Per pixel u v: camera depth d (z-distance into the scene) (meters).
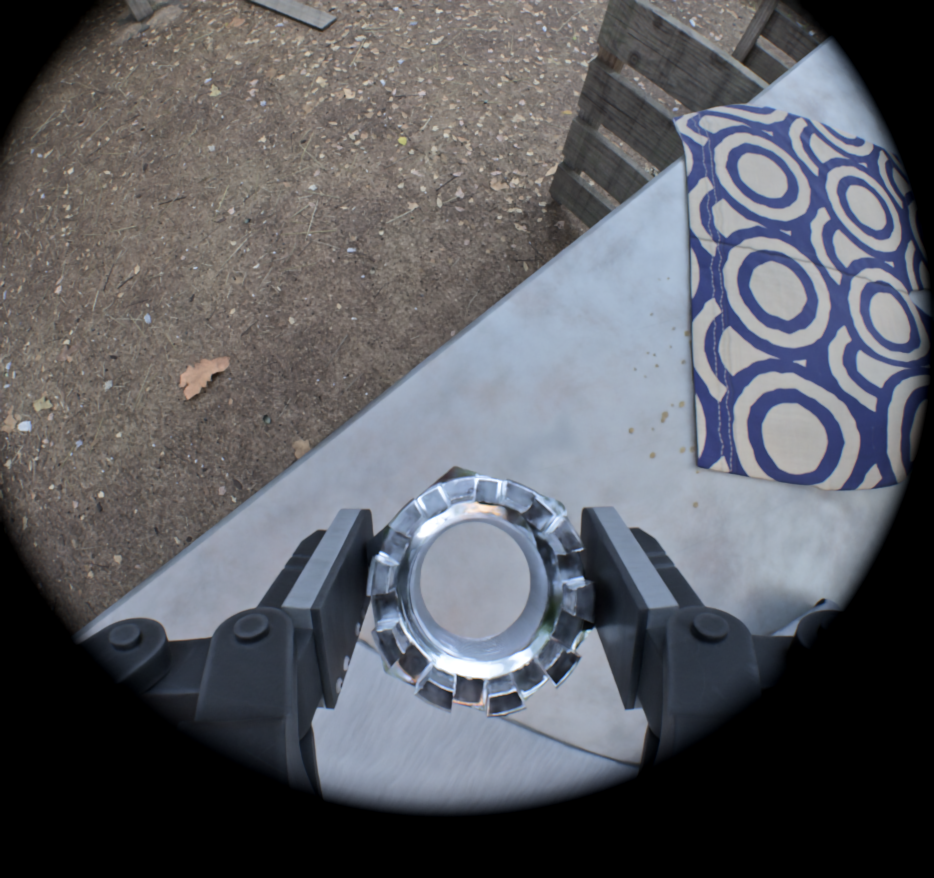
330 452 0.197
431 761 0.149
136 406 1.067
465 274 1.188
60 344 1.130
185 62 1.533
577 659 0.071
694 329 0.213
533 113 1.393
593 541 0.087
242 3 1.656
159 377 1.094
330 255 1.214
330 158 1.336
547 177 1.300
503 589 0.177
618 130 0.887
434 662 0.079
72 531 0.953
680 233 0.236
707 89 0.667
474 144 1.343
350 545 0.082
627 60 0.755
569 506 0.188
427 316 1.146
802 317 0.215
